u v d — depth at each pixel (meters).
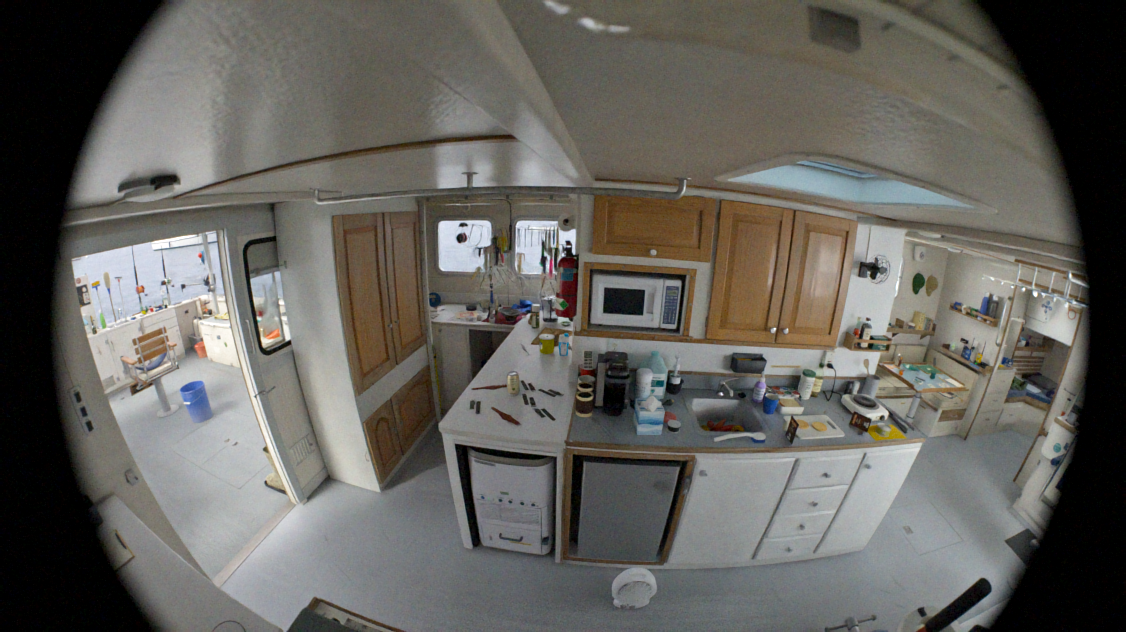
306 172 0.758
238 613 0.538
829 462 1.421
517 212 3.408
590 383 1.844
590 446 1.513
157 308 3.383
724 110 0.345
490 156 0.782
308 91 0.254
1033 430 2.111
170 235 1.013
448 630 1.324
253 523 1.640
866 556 1.566
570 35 0.207
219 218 1.289
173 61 0.117
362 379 2.019
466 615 1.423
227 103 0.220
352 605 1.337
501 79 0.218
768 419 1.685
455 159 0.808
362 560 1.631
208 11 0.091
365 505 2.055
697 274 1.554
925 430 2.704
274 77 0.203
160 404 2.541
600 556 1.734
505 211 3.416
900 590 1.249
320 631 0.531
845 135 0.330
